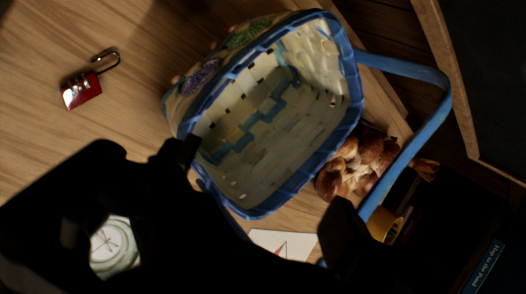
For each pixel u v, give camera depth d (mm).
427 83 588
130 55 319
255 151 415
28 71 250
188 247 79
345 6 501
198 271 74
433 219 1372
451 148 881
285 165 396
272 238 605
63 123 294
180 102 317
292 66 431
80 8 264
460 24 343
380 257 123
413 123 892
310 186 621
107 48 299
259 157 412
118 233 376
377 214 756
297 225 645
